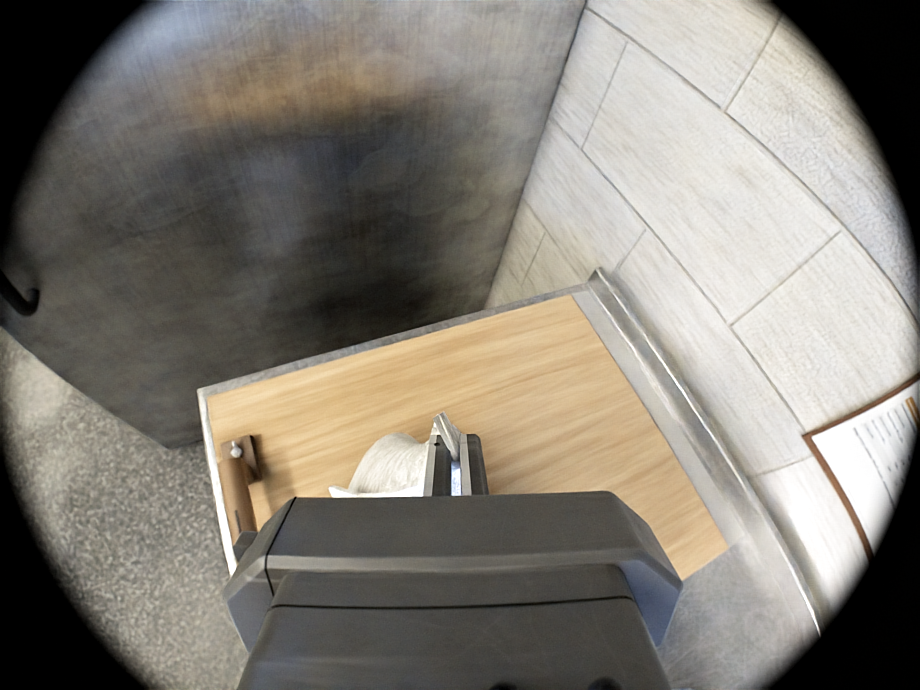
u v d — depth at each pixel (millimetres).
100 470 1217
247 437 487
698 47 457
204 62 464
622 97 597
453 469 181
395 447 350
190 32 425
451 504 109
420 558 91
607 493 111
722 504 543
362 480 376
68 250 583
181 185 592
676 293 620
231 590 94
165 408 1081
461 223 938
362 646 73
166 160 549
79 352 772
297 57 510
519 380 594
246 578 92
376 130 656
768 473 541
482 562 91
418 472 210
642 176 613
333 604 82
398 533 99
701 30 443
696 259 568
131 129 488
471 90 659
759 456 550
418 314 1202
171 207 614
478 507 107
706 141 496
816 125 366
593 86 642
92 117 447
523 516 104
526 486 517
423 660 70
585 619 77
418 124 678
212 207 649
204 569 1132
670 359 668
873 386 383
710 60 450
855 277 378
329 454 503
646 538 102
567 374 611
